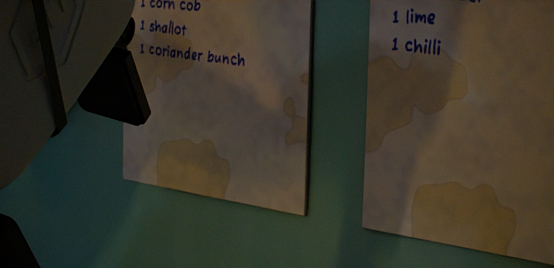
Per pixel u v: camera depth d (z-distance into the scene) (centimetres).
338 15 81.6
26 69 38.2
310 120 84.1
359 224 82.0
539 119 71.4
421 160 77.5
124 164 96.7
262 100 86.2
